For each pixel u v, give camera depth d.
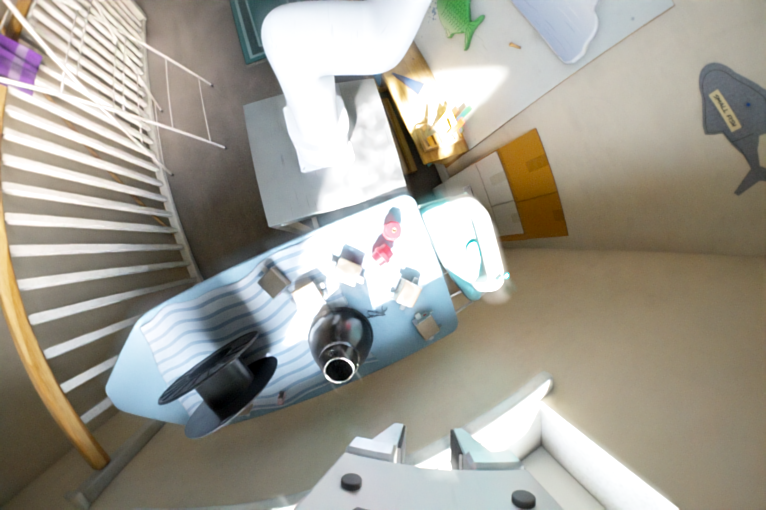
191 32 0.919
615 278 0.369
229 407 0.230
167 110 0.973
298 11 0.123
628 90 0.262
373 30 0.142
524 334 0.392
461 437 0.075
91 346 0.694
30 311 0.398
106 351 0.779
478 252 0.371
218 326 0.359
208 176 1.080
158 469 0.292
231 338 0.366
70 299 0.648
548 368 0.283
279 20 0.124
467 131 0.873
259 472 0.281
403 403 0.365
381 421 0.340
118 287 1.022
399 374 0.457
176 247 0.987
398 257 0.411
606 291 0.354
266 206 0.392
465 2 0.464
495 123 0.703
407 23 0.124
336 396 0.458
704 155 0.164
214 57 0.992
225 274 0.357
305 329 0.390
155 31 0.842
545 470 0.211
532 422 0.241
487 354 0.394
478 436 0.222
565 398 0.219
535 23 0.338
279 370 0.387
